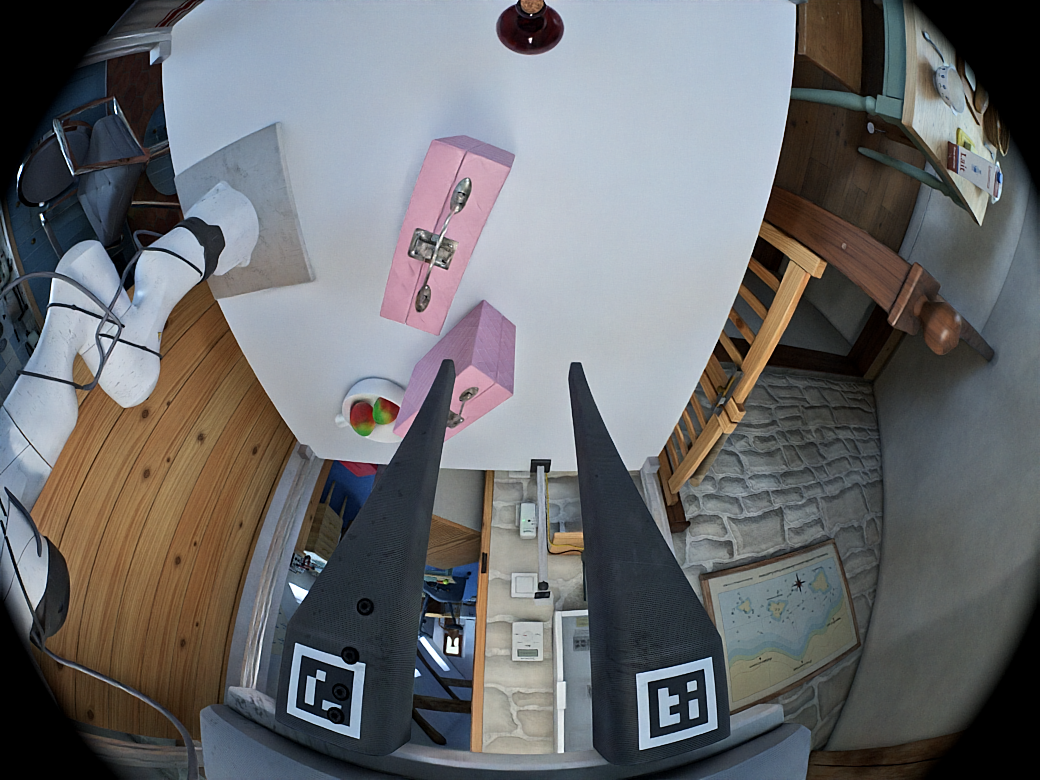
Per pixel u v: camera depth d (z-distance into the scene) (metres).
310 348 0.657
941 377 0.780
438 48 0.268
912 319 0.237
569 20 0.237
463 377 0.472
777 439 1.362
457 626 4.284
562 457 0.949
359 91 0.302
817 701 0.484
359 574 0.054
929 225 0.634
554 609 0.887
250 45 0.175
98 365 0.164
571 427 0.848
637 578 0.056
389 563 0.057
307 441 0.926
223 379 0.848
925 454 0.783
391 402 0.698
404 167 0.405
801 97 0.502
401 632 0.051
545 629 0.841
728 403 0.752
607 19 0.229
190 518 0.639
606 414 0.811
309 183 0.399
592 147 0.386
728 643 0.738
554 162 0.407
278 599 1.076
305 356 0.674
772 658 0.661
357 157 0.382
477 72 0.302
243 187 0.362
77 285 0.101
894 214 0.802
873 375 1.688
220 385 0.834
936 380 0.828
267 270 0.492
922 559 0.514
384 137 0.365
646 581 0.055
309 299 0.566
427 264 0.345
